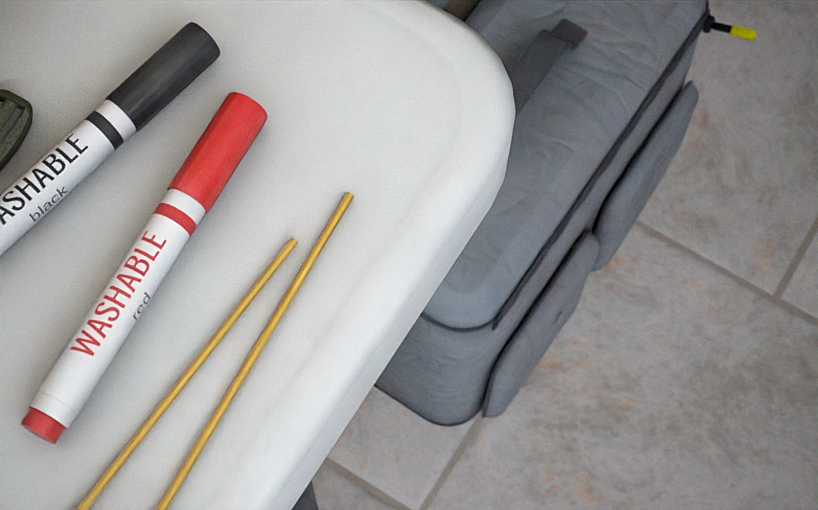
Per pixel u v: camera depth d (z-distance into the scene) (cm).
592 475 120.7
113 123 48.5
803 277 127.6
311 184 49.4
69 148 48.1
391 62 51.2
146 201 49.1
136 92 48.8
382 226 48.8
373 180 49.5
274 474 45.6
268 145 49.9
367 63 51.2
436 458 121.1
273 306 47.7
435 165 49.7
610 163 105.3
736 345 125.2
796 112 133.9
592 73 103.3
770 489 120.4
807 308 126.5
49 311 47.5
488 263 97.7
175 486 45.0
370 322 47.4
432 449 121.3
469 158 49.7
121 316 46.0
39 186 47.6
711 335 125.5
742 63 135.8
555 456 121.2
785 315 126.3
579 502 119.8
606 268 127.8
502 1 105.6
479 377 108.2
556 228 100.1
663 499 120.0
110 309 46.0
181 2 52.1
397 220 48.9
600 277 127.4
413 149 49.9
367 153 49.9
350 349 47.0
